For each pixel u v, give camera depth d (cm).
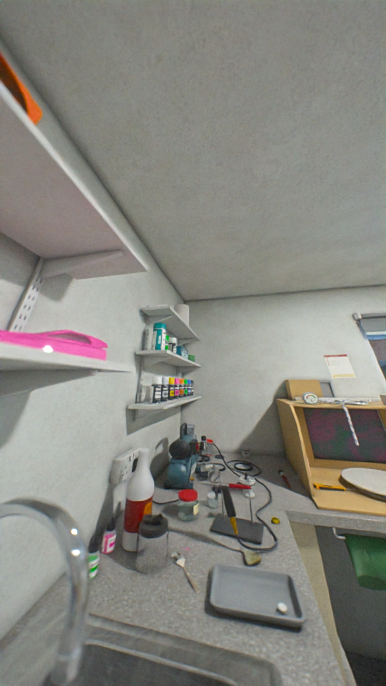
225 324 177.2
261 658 33.2
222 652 33.9
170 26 45.9
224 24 45.6
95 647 35.1
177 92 56.3
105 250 47.4
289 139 67.0
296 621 37.3
